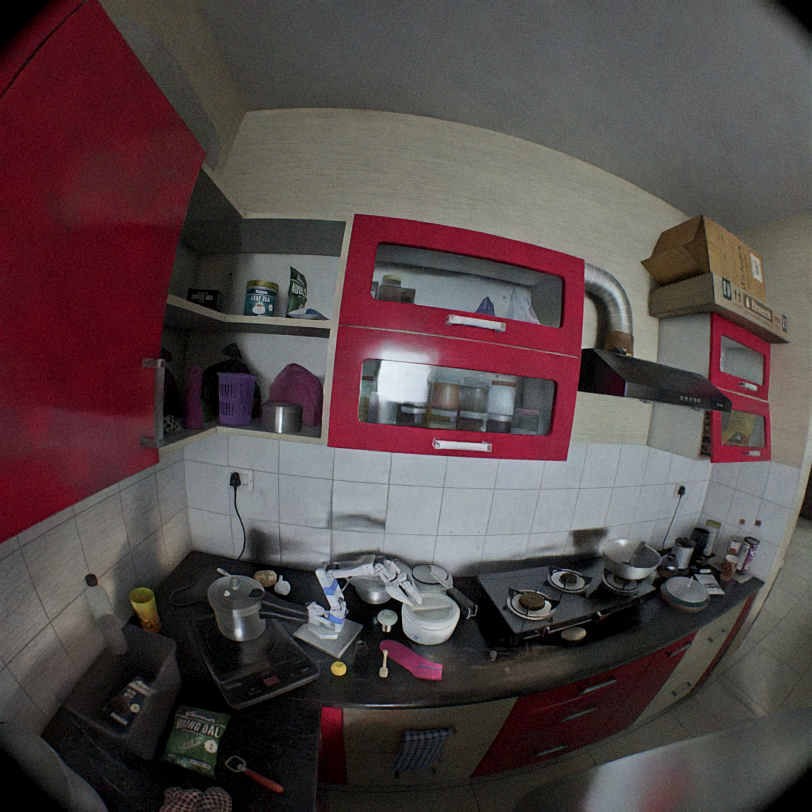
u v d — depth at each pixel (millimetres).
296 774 328
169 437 592
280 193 1022
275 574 1045
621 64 526
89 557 498
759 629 1153
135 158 264
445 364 814
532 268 823
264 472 1103
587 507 1281
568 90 743
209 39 470
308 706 533
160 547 858
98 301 289
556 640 827
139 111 221
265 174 1004
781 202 692
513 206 1132
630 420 1278
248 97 859
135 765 171
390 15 518
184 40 380
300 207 1038
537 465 1228
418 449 825
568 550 1291
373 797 628
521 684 651
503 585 1041
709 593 889
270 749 377
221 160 934
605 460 1271
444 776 680
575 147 1068
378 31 590
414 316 795
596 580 1041
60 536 409
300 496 1126
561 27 463
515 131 1065
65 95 88
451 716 629
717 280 837
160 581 820
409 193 1081
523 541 1254
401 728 616
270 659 614
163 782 171
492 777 741
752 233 1032
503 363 832
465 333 813
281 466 1109
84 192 201
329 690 601
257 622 682
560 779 366
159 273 418
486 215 1123
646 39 372
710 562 1151
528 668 713
